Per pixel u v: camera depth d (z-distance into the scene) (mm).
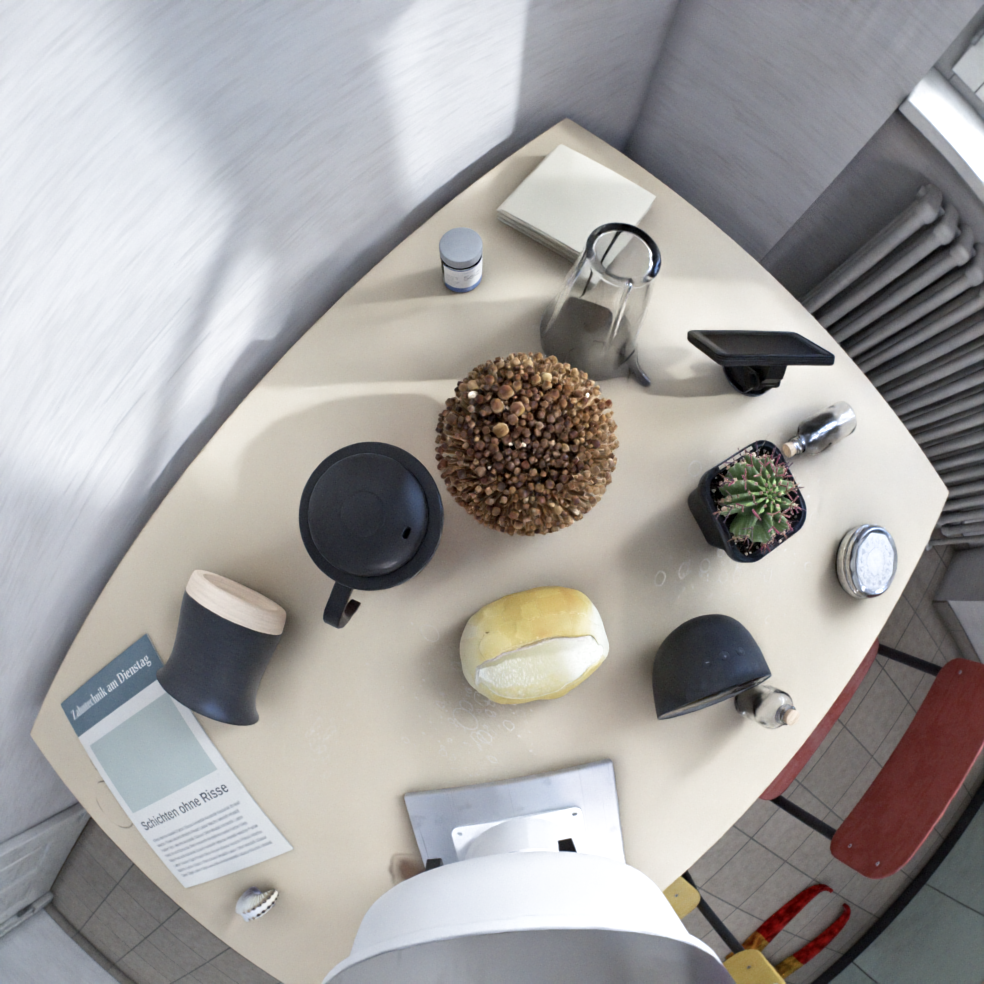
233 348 539
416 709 528
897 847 501
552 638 482
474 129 565
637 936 61
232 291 466
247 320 524
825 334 594
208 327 474
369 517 371
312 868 499
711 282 592
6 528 349
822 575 560
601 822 508
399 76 391
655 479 563
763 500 459
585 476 443
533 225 562
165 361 449
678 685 458
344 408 557
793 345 493
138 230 303
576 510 465
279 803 507
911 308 813
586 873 100
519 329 574
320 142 396
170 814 491
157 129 242
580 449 438
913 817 518
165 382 472
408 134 484
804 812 739
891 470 579
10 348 252
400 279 575
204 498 541
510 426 440
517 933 62
